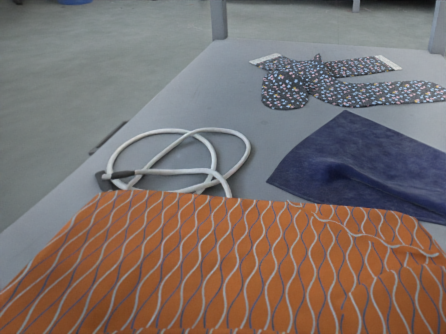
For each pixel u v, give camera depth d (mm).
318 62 875
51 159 911
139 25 1963
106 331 244
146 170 501
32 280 279
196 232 300
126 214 320
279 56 950
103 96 1204
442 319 249
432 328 244
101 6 2315
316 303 251
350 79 835
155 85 1287
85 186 496
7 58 1489
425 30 2048
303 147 577
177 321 242
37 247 424
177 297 253
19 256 418
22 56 1510
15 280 283
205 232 300
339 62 924
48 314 258
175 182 501
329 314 245
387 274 270
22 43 1648
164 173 509
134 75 1362
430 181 517
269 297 252
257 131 620
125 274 270
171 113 670
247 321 240
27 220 456
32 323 256
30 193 816
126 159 546
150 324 243
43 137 995
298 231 302
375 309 247
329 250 285
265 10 2386
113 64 1454
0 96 1206
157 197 338
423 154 574
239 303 249
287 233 300
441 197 478
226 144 583
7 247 430
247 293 254
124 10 2246
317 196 479
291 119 660
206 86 778
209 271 268
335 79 822
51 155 925
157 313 247
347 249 287
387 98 745
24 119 1078
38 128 1034
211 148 562
